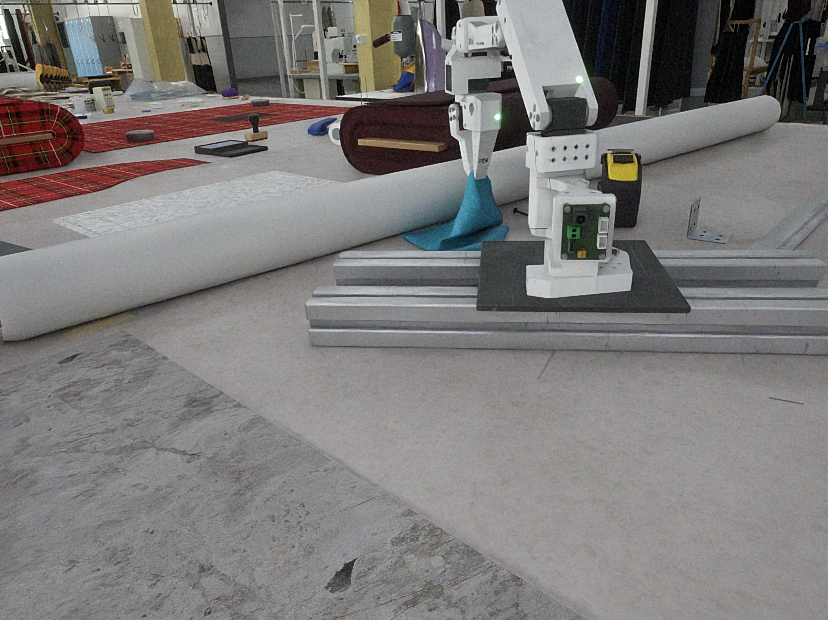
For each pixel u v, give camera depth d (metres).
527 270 0.491
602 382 0.448
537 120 0.499
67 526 0.335
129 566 0.307
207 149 1.434
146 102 2.885
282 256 0.672
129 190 1.123
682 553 0.301
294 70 7.814
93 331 0.568
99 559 0.312
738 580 0.285
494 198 0.857
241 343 0.532
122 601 0.288
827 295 0.472
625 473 0.356
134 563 0.309
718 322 0.466
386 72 4.730
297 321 0.568
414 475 0.363
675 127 1.112
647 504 0.332
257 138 1.608
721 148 1.233
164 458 0.386
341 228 0.705
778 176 0.997
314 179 1.120
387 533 0.320
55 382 0.481
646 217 0.821
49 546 0.322
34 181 1.234
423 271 0.579
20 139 1.293
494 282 0.510
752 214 0.812
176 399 0.450
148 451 0.394
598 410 0.415
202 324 0.572
